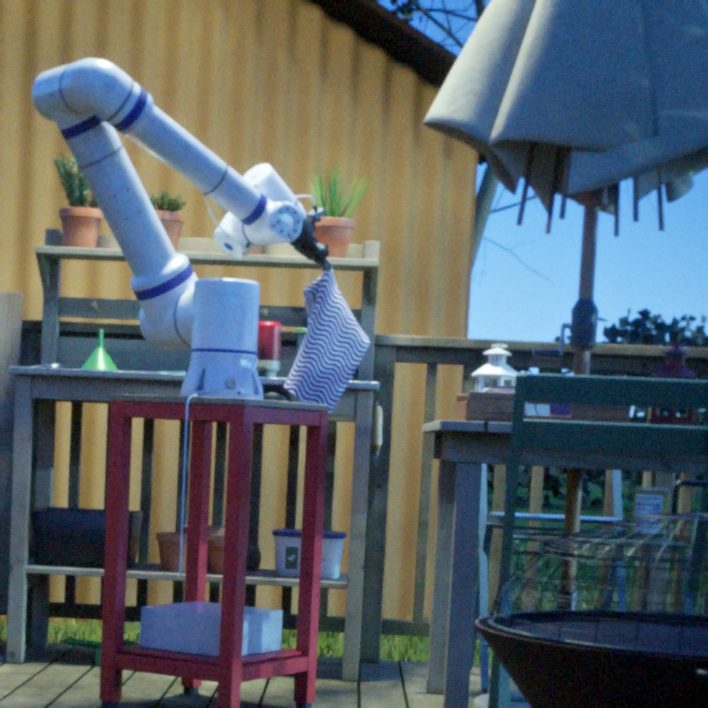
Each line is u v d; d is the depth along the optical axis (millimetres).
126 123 3955
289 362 5146
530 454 3803
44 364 5175
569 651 2188
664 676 2136
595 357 5149
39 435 5195
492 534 5220
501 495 5208
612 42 3969
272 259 4949
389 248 6646
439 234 6676
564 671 2221
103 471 6414
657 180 4134
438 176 6645
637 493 3683
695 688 2136
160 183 6380
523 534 3664
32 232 6243
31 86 6200
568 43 3962
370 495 4875
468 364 5174
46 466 5202
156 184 6378
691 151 3996
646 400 3389
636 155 3999
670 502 4577
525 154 4114
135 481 6445
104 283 6332
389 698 4545
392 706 4409
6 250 6238
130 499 6439
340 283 6582
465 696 3852
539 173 4198
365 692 4634
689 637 2477
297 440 5230
